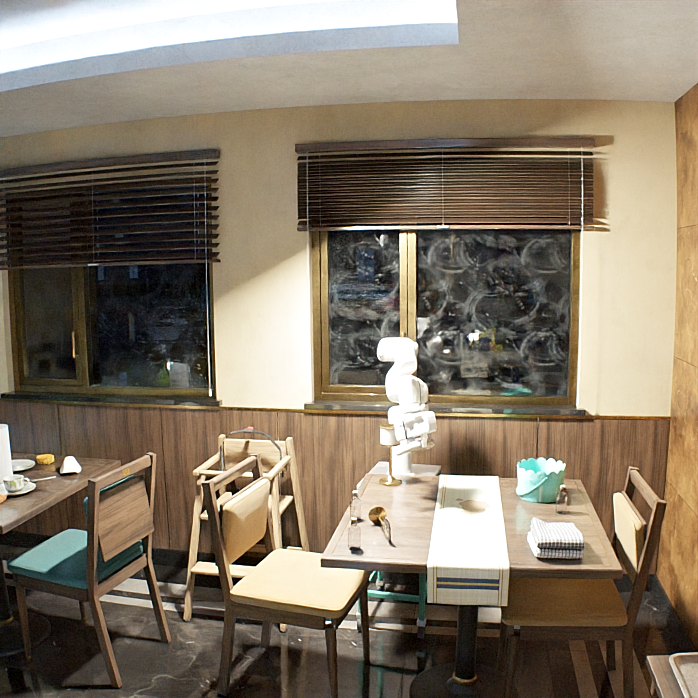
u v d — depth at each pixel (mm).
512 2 1897
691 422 2837
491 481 2799
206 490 2415
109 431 3674
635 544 2176
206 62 2497
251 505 2596
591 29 2091
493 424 3316
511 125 3130
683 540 2860
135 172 3471
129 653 2797
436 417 3359
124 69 2538
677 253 3061
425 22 2442
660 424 3178
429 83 2868
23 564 2584
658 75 2566
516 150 3142
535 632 2227
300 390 3472
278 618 2383
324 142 3288
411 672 2690
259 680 2633
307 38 2406
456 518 2390
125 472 2602
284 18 2526
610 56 2370
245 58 2469
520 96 3059
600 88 2842
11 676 2534
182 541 3687
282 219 3373
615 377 3201
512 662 2260
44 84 2617
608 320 3173
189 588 3104
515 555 2061
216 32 2578
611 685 2509
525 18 2030
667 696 1312
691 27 1967
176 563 3710
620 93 2905
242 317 3474
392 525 2337
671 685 1351
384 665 2747
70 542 2817
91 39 2668
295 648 2885
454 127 3176
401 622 3110
